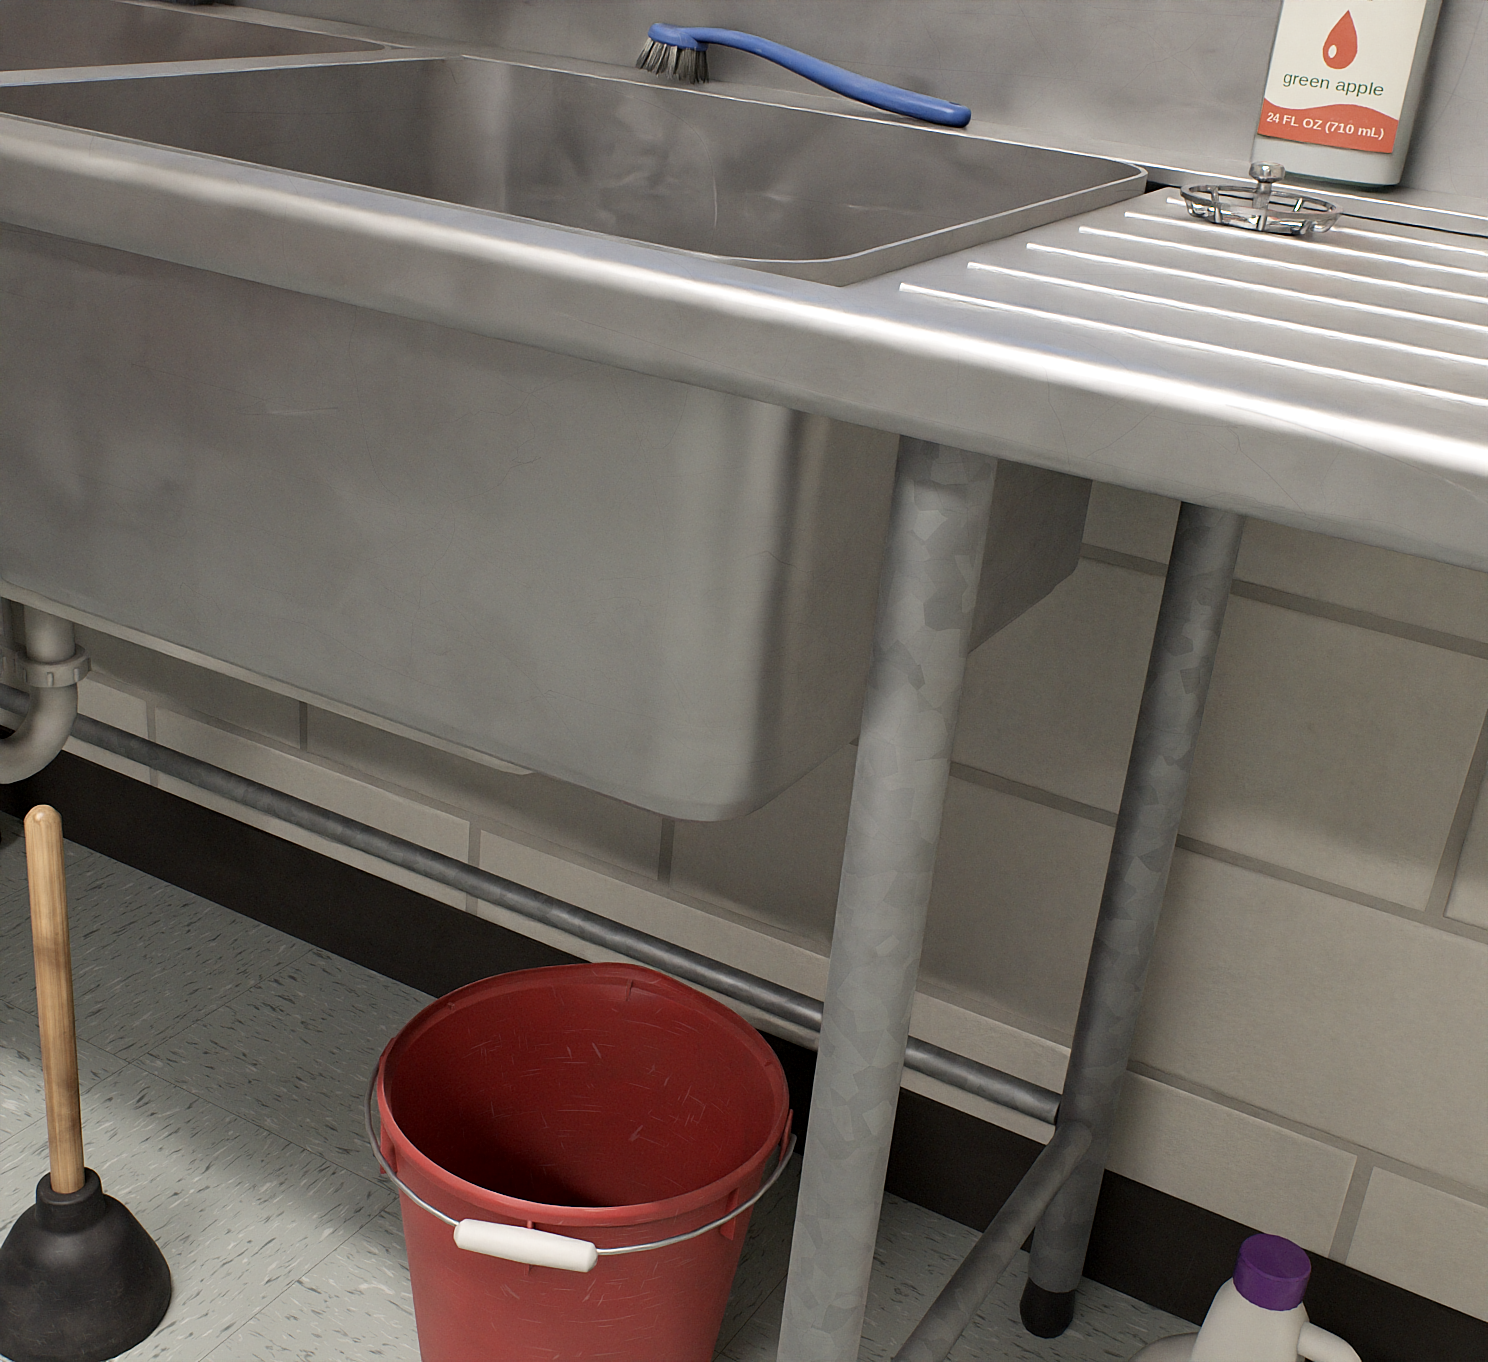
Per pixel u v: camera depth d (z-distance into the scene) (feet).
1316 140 3.527
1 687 6.135
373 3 4.752
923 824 2.664
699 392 2.531
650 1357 4.109
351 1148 5.214
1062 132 3.975
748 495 2.588
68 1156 4.361
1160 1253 4.877
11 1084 5.342
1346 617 4.117
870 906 2.716
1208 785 4.403
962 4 3.995
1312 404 2.001
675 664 2.698
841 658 2.896
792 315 2.256
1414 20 3.397
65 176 2.784
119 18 4.854
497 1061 4.591
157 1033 5.623
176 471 3.079
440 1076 4.462
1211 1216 4.764
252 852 6.180
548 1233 3.801
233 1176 5.065
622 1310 3.982
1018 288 2.612
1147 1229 4.874
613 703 2.772
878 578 2.935
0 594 4.615
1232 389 2.036
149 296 2.982
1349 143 3.501
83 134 2.883
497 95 4.337
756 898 5.197
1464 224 3.410
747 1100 4.430
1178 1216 4.813
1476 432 1.938
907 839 2.666
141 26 4.825
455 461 2.775
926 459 2.440
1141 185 3.516
